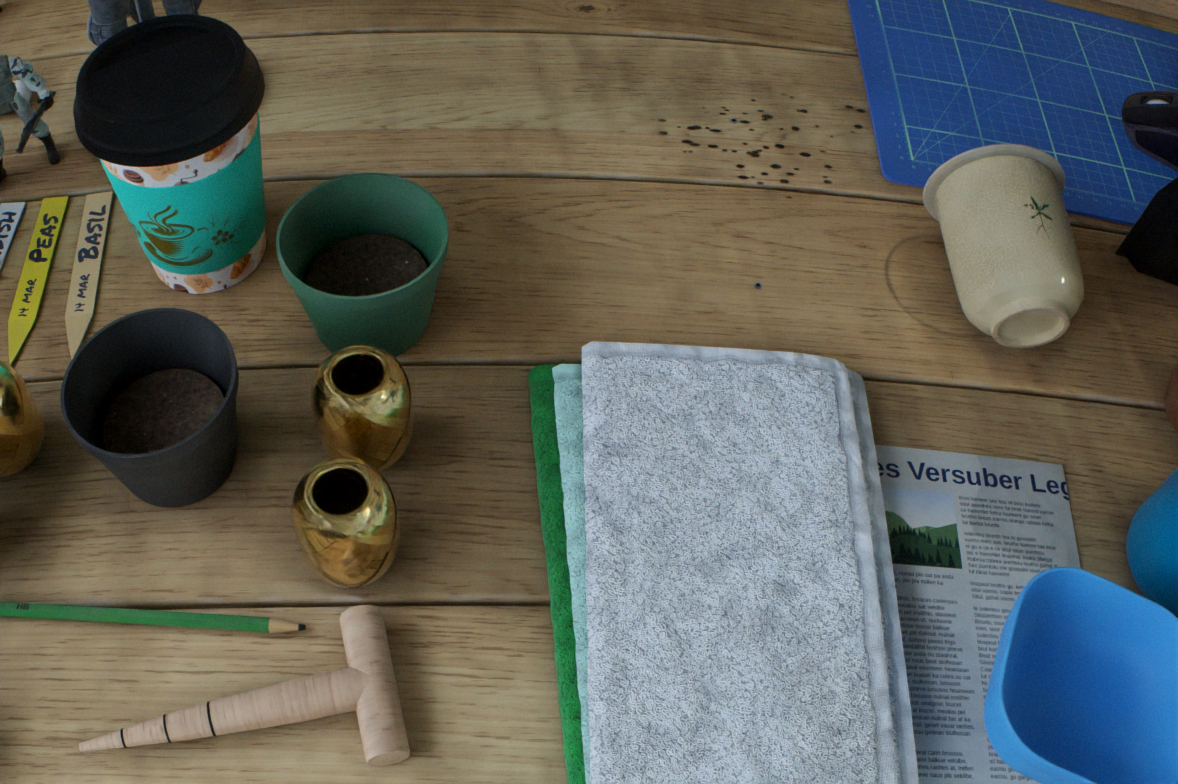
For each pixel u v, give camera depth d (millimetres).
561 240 595
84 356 493
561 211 601
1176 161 635
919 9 669
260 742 513
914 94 642
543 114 622
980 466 569
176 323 504
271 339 570
